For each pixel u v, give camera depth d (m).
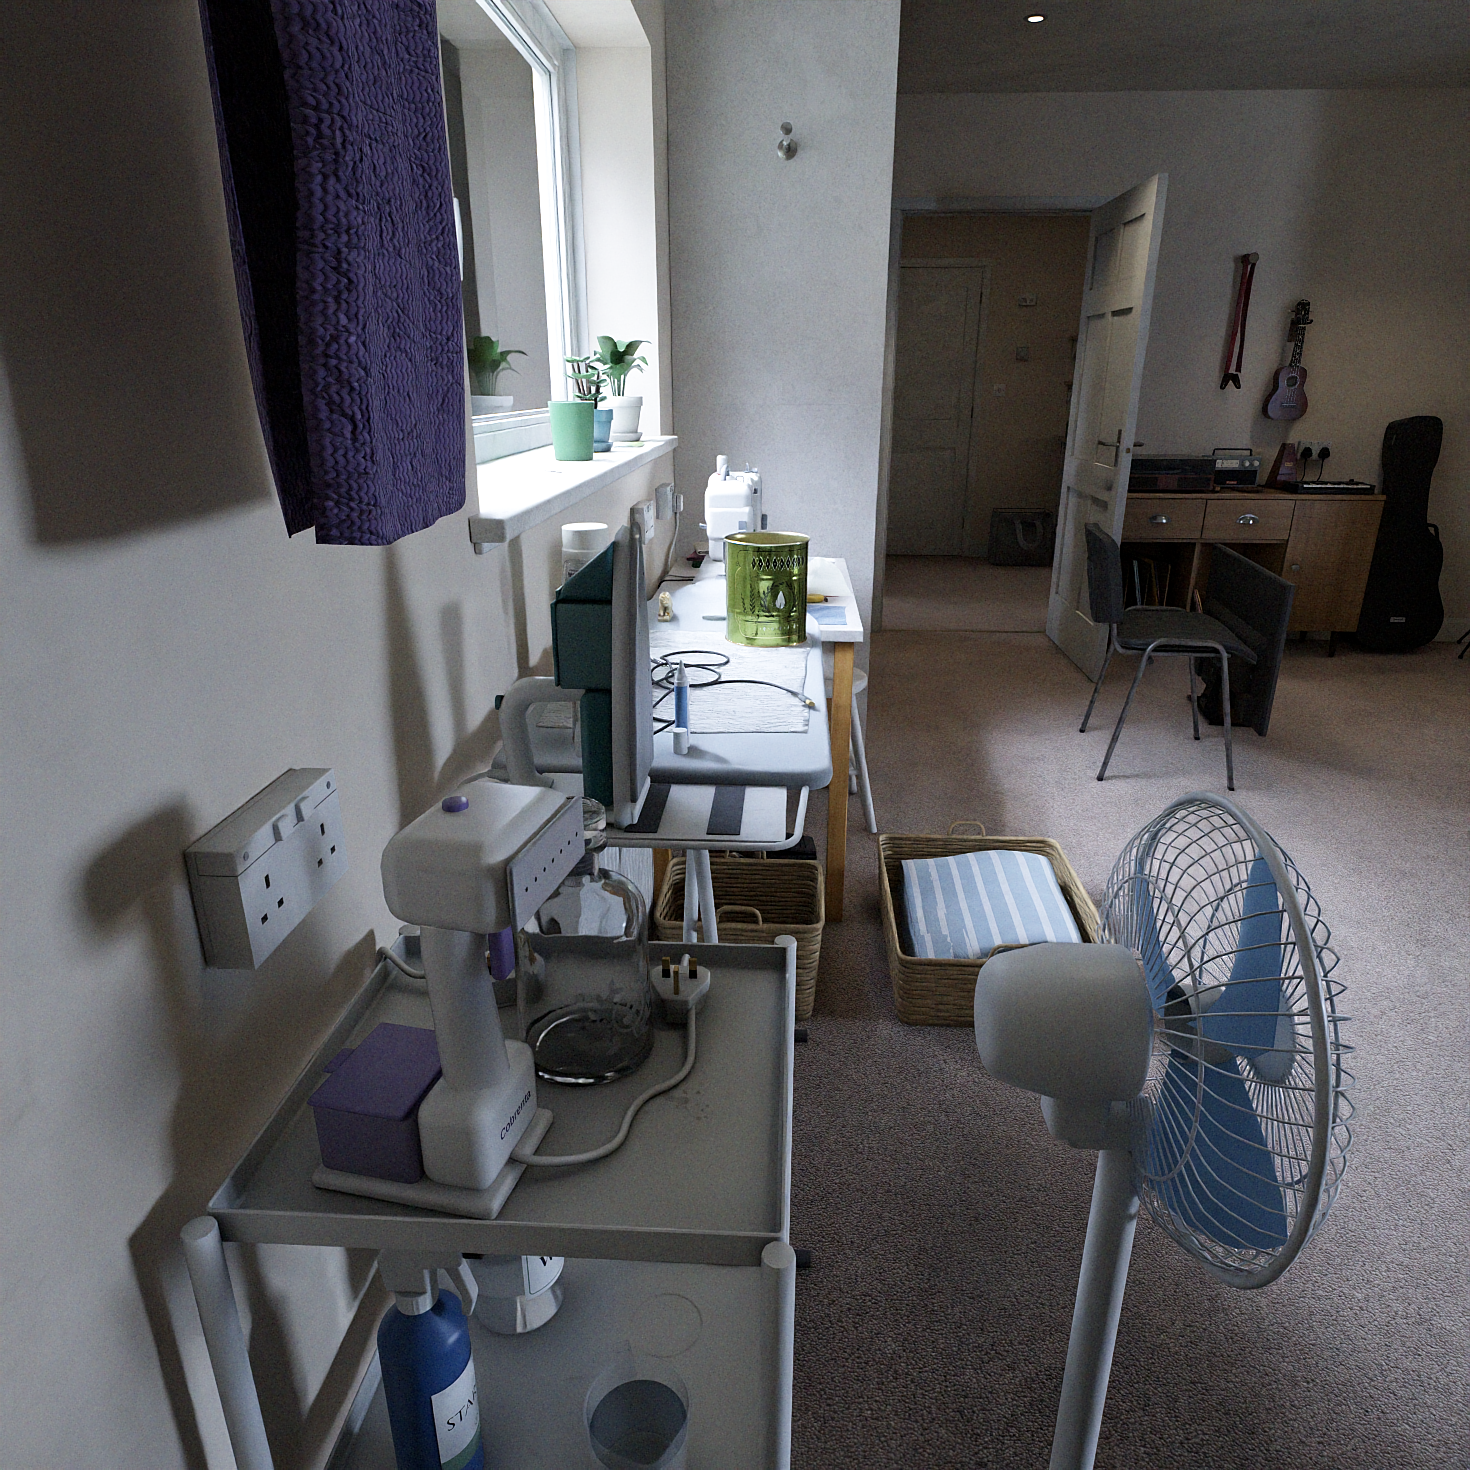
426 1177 0.642
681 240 2.912
